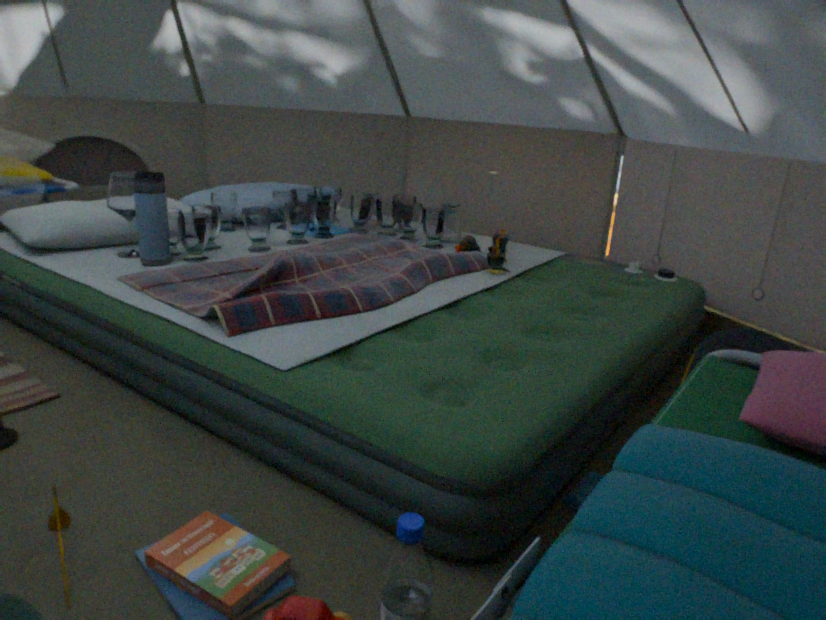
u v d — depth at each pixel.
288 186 2.585
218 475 1.152
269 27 2.403
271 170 2.939
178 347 1.270
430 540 0.956
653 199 2.154
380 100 2.716
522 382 1.145
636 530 0.563
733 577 0.516
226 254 1.869
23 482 1.101
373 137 2.830
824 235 1.639
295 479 1.153
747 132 1.738
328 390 1.073
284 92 2.738
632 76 1.906
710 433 0.807
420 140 2.773
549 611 0.474
